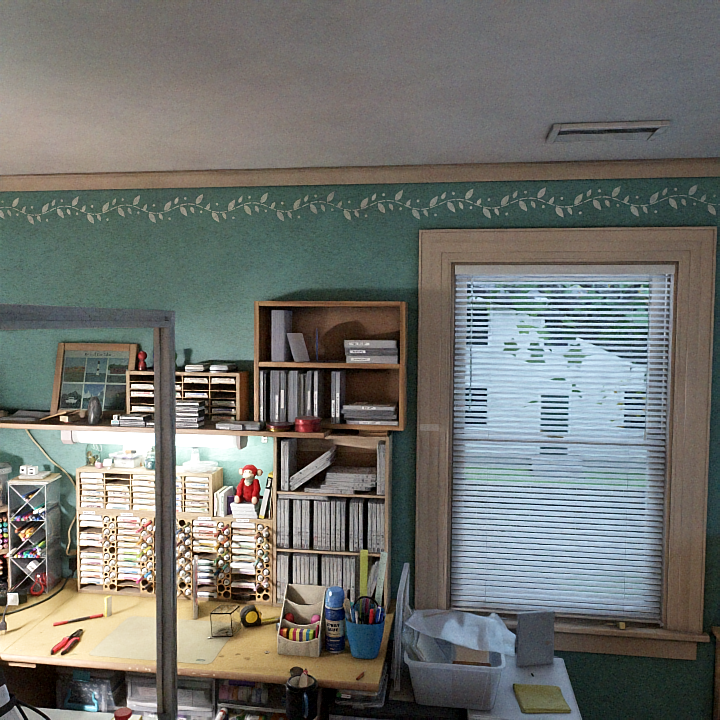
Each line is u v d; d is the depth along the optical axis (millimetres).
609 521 2580
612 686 2590
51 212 2809
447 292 2588
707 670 2538
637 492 2571
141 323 1534
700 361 2468
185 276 2743
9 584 2723
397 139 2189
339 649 2243
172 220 2738
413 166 2539
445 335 2597
